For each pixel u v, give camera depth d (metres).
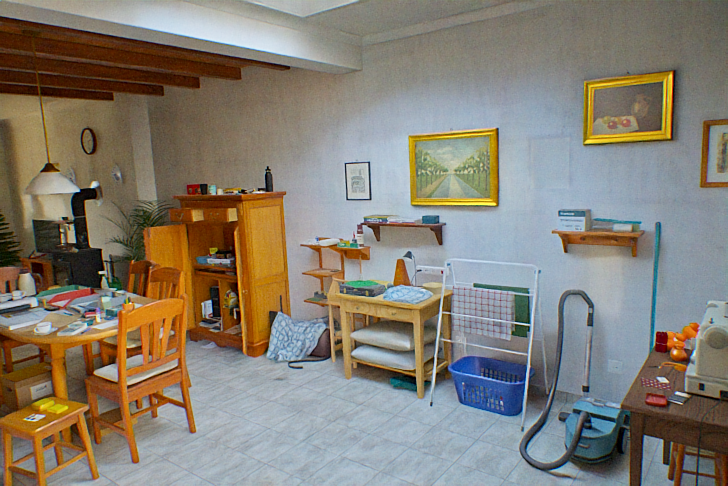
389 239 4.443
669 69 3.059
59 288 4.390
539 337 3.770
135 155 6.234
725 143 2.939
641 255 3.291
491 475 2.882
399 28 4.028
